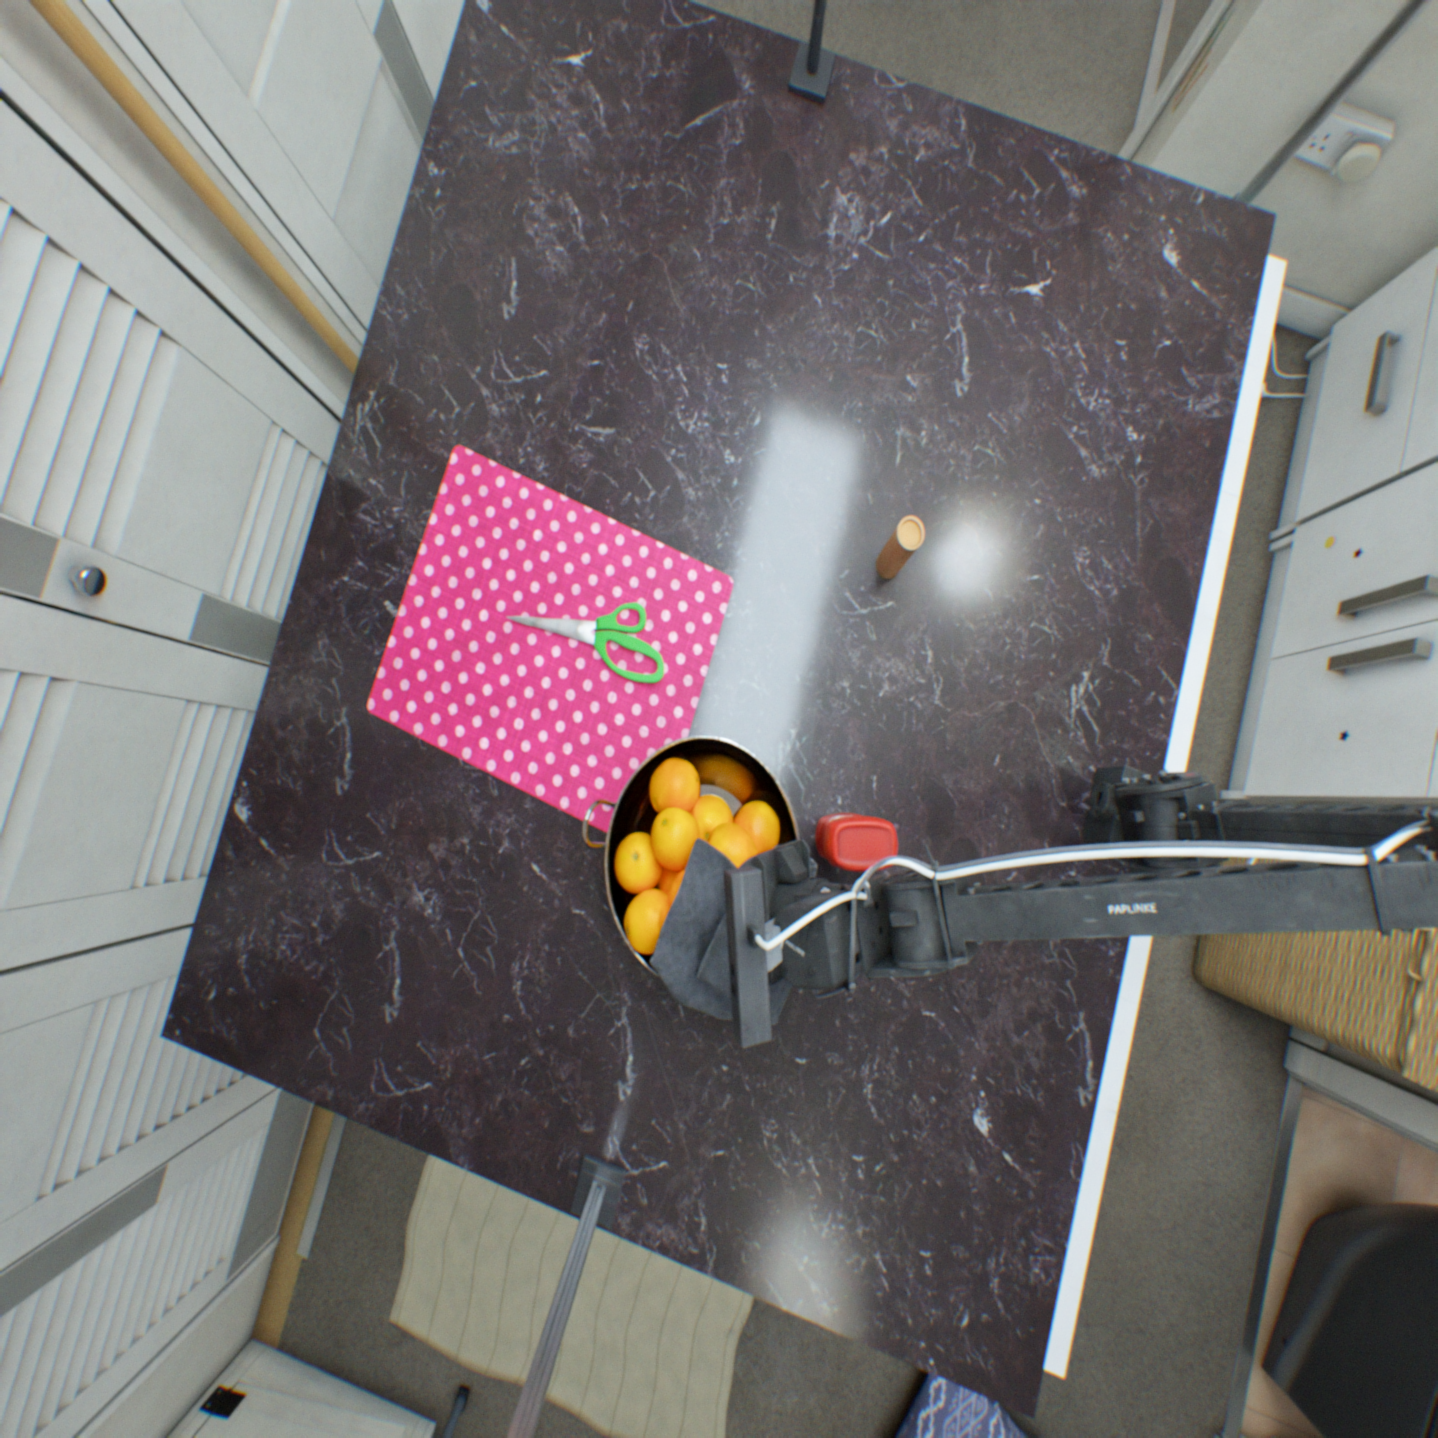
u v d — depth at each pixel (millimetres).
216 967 896
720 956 761
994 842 896
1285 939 1489
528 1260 1717
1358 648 1459
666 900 809
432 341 954
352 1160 1740
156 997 1130
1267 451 1845
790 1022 883
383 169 1189
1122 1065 877
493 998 889
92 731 899
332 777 912
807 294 952
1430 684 1285
